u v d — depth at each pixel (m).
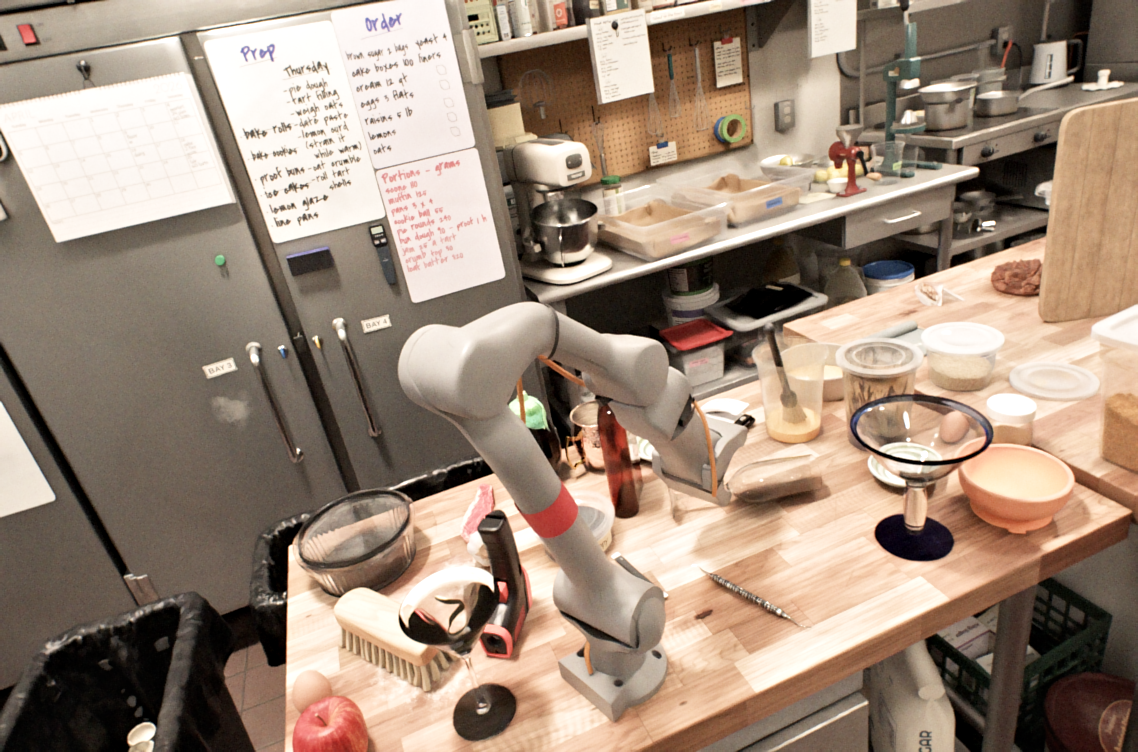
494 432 0.565
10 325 1.623
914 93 3.439
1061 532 0.857
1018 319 1.327
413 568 1.013
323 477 2.020
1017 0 3.460
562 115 2.854
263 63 1.615
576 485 1.128
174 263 1.697
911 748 1.085
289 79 1.644
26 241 1.578
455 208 1.882
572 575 0.681
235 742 1.234
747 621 0.819
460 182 1.863
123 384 1.751
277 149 1.686
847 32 2.831
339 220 1.790
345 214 1.790
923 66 3.403
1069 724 1.295
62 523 1.844
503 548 0.825
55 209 1.554
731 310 2.811
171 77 1.544
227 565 2.013
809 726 0.777
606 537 0.962
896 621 0.782
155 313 1.720
